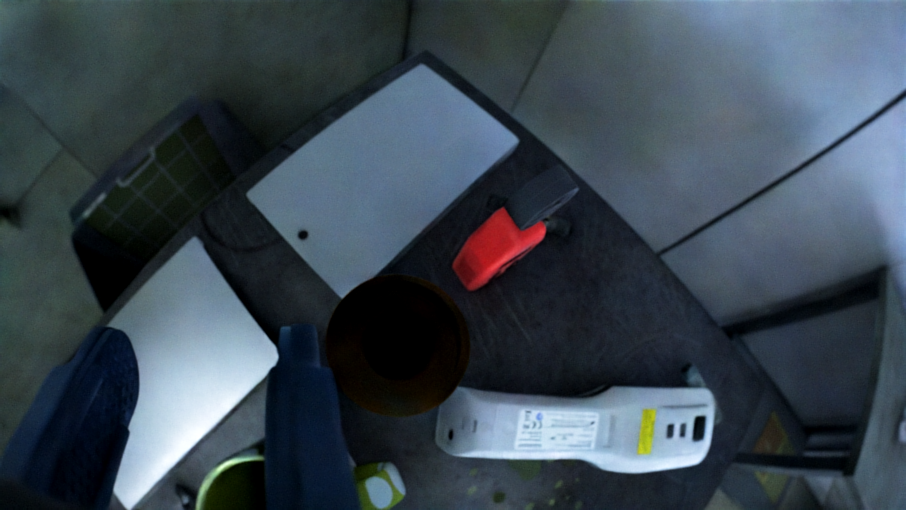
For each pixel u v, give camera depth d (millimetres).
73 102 441
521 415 231
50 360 723
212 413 217
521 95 1151
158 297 229
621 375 302
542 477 265
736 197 829
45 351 687
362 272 268
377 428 255
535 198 173
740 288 1005
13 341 535
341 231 274
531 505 257
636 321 320
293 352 92
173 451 200
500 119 354
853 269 626
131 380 89
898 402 411
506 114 358
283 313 265
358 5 959
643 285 332
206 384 222
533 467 267
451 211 315
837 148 518
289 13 789
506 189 332
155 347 219
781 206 730
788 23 445
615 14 729
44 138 417
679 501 276
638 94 854
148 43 520
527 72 1061
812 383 940
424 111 319
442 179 302
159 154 646
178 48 598
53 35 305
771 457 568
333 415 75
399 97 319
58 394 52
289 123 1165
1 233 369
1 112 282
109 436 67
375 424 256
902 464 374
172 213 811
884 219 488
